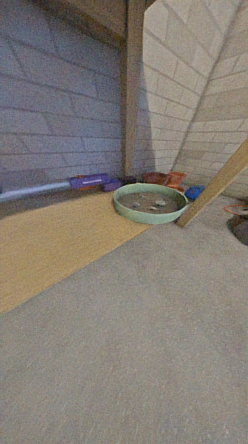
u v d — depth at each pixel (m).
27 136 0.363
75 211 0.380
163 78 0.480
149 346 0.221
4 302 0.167
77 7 0.224
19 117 0.326
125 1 0.251
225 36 0.510
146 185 0.501
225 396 0.180
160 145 0.764
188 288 0.311
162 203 0.406
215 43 0.506
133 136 0.495
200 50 0.489
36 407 0.167
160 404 0.173
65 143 0.437
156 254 0.400
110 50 0.339
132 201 0.456
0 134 0.328
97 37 0.309
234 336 0.236
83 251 0.247
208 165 0.847
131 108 0.409
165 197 0.499
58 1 0.215
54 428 0.156
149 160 0.806
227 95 0.603
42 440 0.149
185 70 0.511
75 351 0.212
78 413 0.165
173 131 0.743
